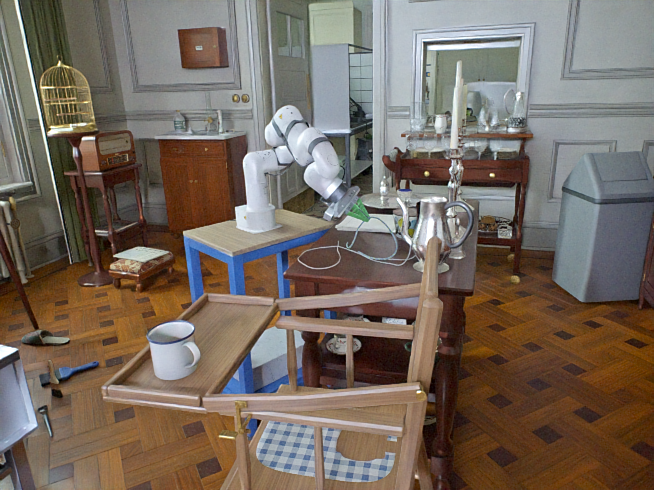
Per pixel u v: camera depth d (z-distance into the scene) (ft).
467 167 9.799
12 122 11.176
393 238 5.362
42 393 7.025
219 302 3.896
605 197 8.581
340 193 4.783
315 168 4.694
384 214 6.345
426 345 2.338
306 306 3.709
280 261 7.009
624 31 10.409
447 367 4.389
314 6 23.321
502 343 7.970
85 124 10.176
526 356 7.577
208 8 12.989
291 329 3.630
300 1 14.937
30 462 5.720
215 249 5.454
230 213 13.123
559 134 11.385
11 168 11.538
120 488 5.306
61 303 9.996
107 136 11.260
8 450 4.637
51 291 10.614
